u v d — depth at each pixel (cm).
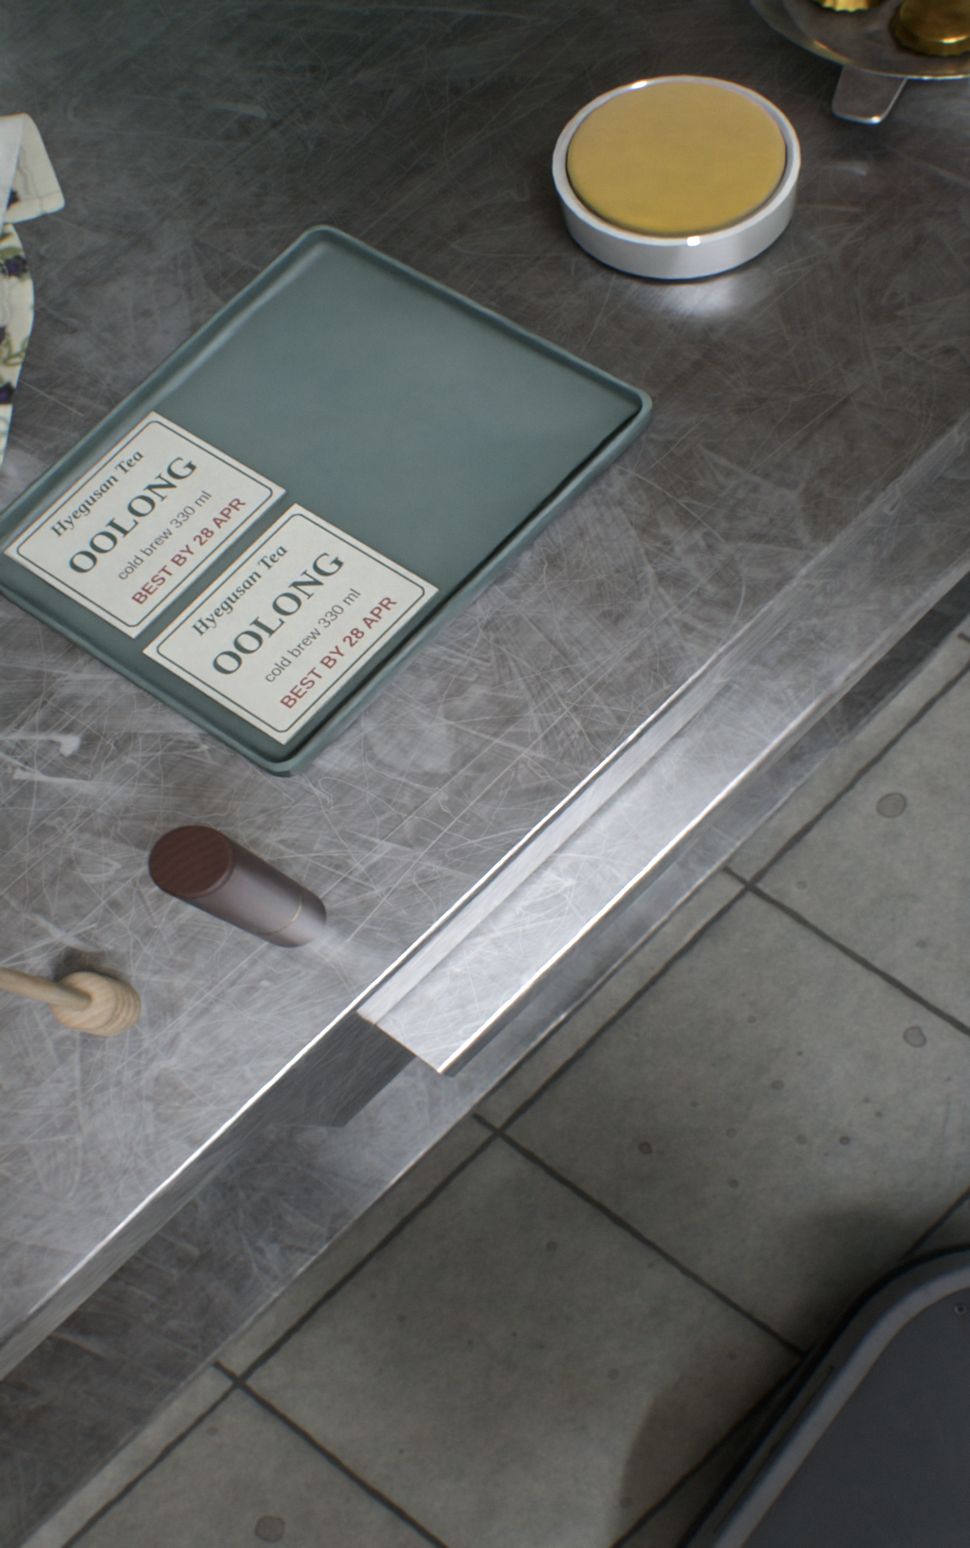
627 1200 133.4
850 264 58.0
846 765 141.8
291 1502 129.4
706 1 62.1
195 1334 115.1
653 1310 130.5
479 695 54.9
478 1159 135.8
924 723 142.0
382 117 62.3
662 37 61.9
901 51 60.2
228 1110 51.8
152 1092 52.3
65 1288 51.4
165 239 61.8
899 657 123.4
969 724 141.5
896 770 141.1
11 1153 52.3
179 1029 52.8
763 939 138.3
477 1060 118.5
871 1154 132.1
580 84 61.7
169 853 43.2
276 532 56.9
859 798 140.8
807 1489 102.0
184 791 55.2
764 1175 132.6
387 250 60.5
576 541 56.1
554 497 55.2
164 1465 131.4
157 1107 52.1
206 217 61.9
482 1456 128.8
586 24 62.5
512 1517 127.1
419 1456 129.3
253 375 59.1
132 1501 130.9
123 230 62.2
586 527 56.2
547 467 56.6
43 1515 112.6
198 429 58.7
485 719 54.6
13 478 59.5
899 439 55.8
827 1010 135.9
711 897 139.9
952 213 58.1
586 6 62.7
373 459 57.5
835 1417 103.1
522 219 60.2
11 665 57.3
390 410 58.0
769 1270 130.4
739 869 140.3
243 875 43.8
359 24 63.8
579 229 57.9
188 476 58.0
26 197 63.0
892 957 136.5
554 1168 134.8
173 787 55.3
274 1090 52.5
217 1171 55.1
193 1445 131.7
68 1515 131.1
